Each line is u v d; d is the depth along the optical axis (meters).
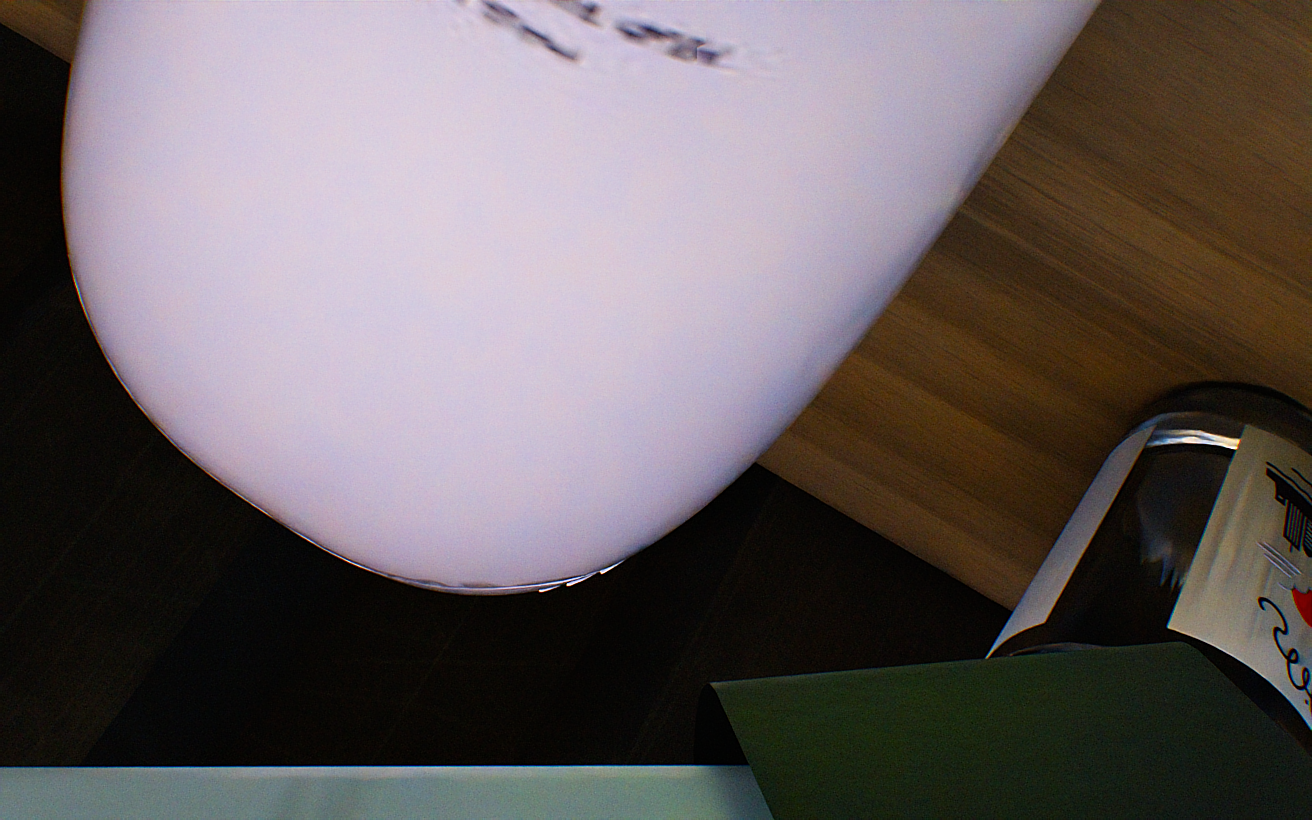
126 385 0.251
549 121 0.174
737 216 0.183
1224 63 0.309
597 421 0.208
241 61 0.187
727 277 0.190
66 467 0.356
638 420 0.209
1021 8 0.174
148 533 0.354
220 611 0.354
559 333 0.195
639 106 0.171
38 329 0.369
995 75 0.181
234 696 0.358
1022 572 0.384
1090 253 0.337
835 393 0.375
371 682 0.372
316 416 0.218
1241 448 0.329
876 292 0.208
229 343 0.216
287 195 0.193
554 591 0.393
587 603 0.393
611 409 0.206
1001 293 0.348
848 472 0.385
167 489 0.359
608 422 0.208
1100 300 0.342
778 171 0.179
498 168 0.179
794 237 0.188
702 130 0.173
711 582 0.384
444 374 0.203
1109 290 0.340
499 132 0.176
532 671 0.382
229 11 0.186
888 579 0.393
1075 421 0.359
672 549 0.399
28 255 0.399
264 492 0.244
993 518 0.379
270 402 0.220
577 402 0.205
